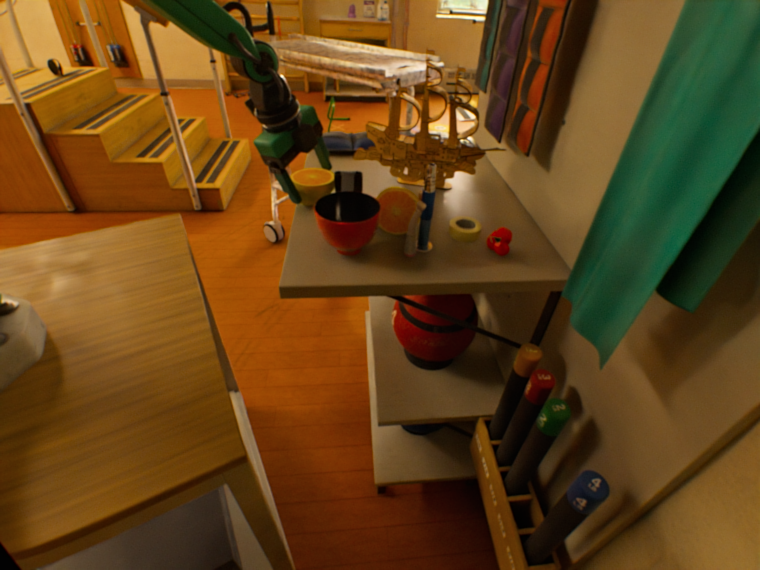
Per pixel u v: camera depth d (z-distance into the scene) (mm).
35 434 411
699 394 376
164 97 1794
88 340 519
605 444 522
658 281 319
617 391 497
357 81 1334
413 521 1008
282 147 591
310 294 547
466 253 619
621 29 473
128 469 389
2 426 415
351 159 901
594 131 533
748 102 250
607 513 518
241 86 4400
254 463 963
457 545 969
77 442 408
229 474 413
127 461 395
